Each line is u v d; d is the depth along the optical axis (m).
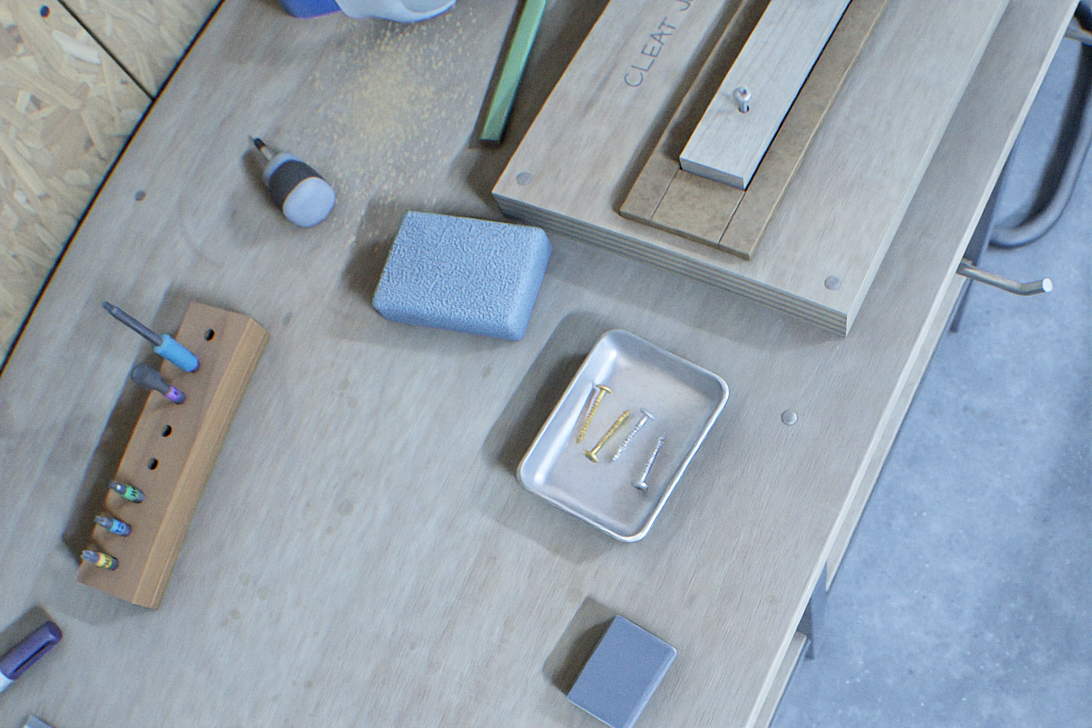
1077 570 1.465
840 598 1.462
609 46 0.549
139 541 0.529
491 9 0.584
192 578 0.554
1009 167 1.070
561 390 0.561
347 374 0.563
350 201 0.573
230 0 0.588
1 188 0.508
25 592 0.553
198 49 0.584
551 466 0.554
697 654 0.549
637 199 0.531
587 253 0.568
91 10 0.501
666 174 0.533
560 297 0.566
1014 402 1.486
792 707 1.450
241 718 0.547
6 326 0.564
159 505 0.531
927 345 1.268
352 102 0.579
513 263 0.541
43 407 0.563
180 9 0.568
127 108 0.573
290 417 0.561
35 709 0.548
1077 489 1.475
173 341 0.506
